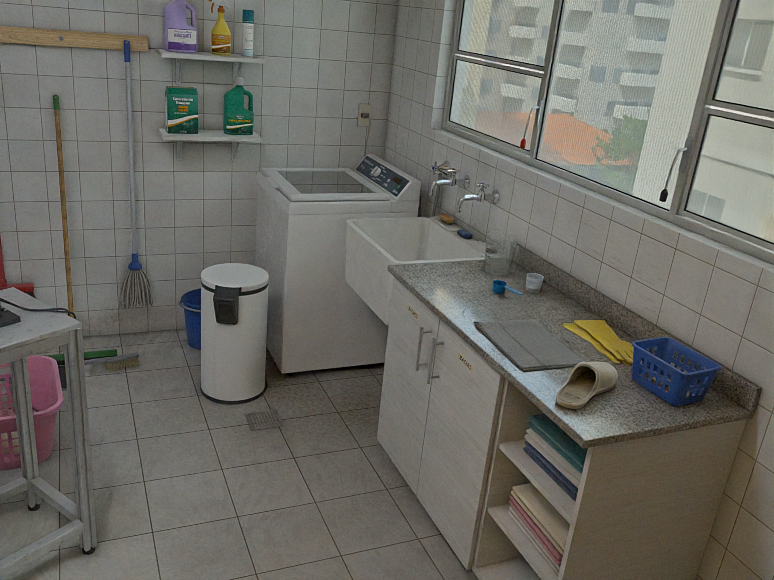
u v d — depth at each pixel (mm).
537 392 1915
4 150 3383
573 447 1960
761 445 1925
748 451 1965
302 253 3406
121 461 2896
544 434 2051
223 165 3804
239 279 3217
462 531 2376
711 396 1987
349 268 3296
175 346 3859
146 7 3385
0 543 2424
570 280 2596
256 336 3309
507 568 2370
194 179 3773
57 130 3387
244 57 3472
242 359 3303
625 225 2350
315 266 3458
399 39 3844
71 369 2147
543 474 2052
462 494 2360
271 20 3621
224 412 3302
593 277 2513
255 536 2568
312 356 3643
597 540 1907
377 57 3903
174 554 2451
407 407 2724
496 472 2227
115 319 3894
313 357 3647
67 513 2412
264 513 2686
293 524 2645
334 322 3617
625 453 1816
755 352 1924
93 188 3598
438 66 3468
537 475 2045
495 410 2142
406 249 3459
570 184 2641
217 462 2949
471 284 2633
